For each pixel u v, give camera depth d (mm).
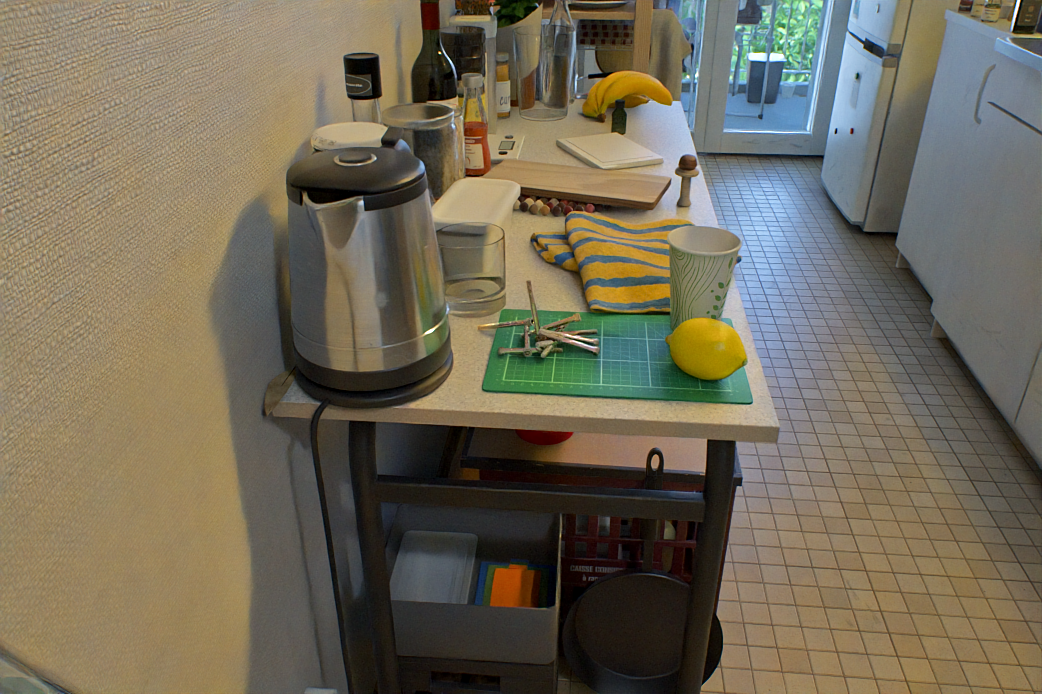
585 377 862
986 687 1432
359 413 827
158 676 648
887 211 3136
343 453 1118
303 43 900
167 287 635
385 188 731
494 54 1599
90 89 528
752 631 1536
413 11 1412
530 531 1286
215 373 723
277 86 833
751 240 3173
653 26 2879
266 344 835
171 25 624
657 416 805
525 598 1219
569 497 908
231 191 739
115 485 577
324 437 1033
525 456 1302
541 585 1250
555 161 1518
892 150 3024
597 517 1339
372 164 760
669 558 1631
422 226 775
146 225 602
